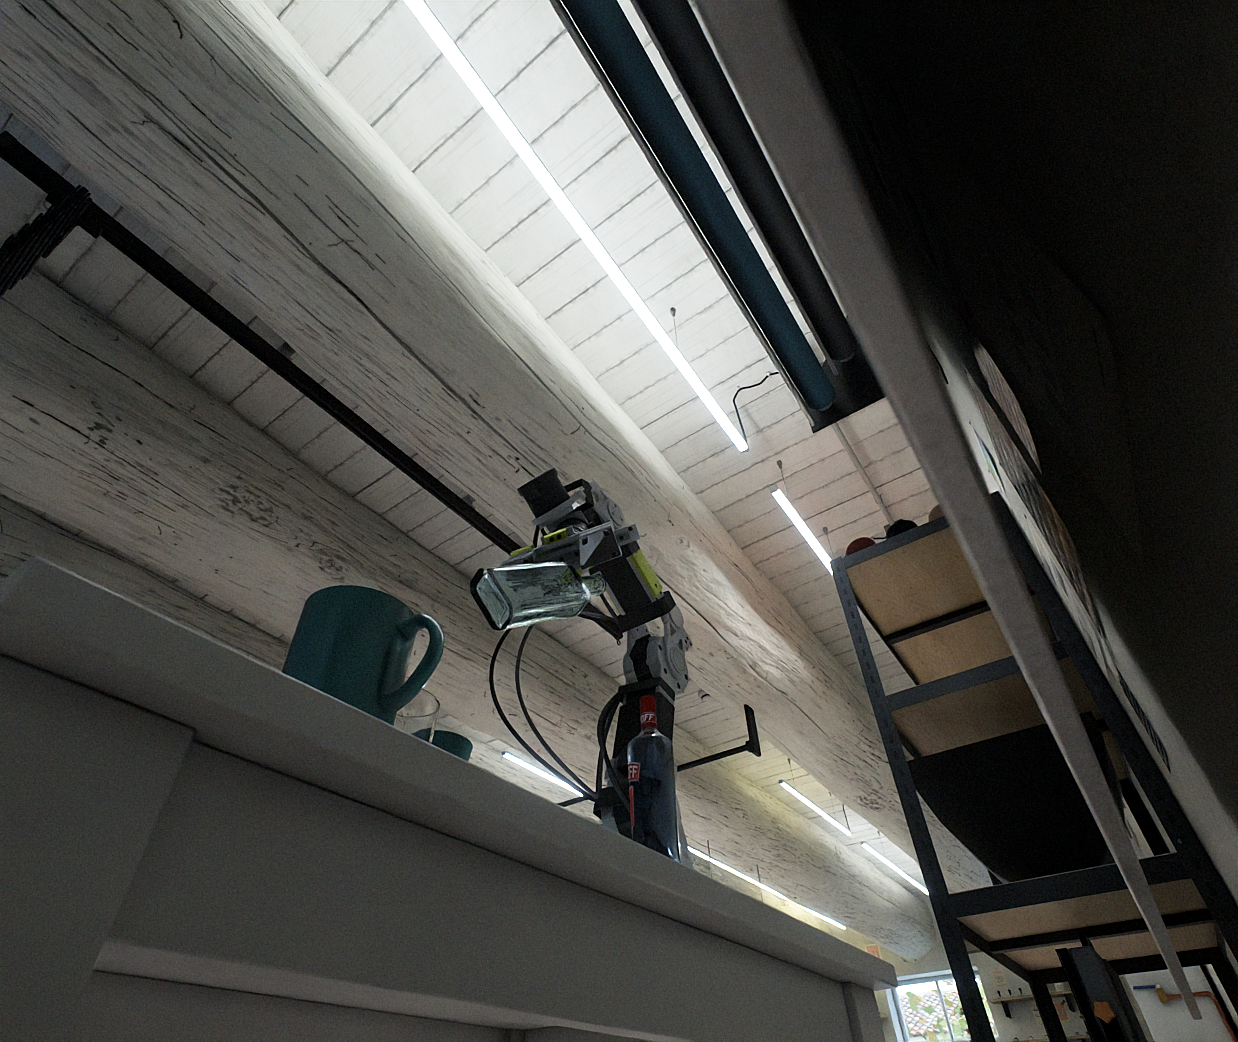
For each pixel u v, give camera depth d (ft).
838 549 9.319
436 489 7.866
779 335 5.251
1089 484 2.223
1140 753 4.057
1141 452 1.551
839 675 10.440
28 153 5.290
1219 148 0.771
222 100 4.121
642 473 6.845
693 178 4.391
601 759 2.786
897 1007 21.535
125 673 0.760
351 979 0.921
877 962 2.299
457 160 5.597
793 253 5.242
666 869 1.461
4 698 0.708
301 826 0.949
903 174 2.806
